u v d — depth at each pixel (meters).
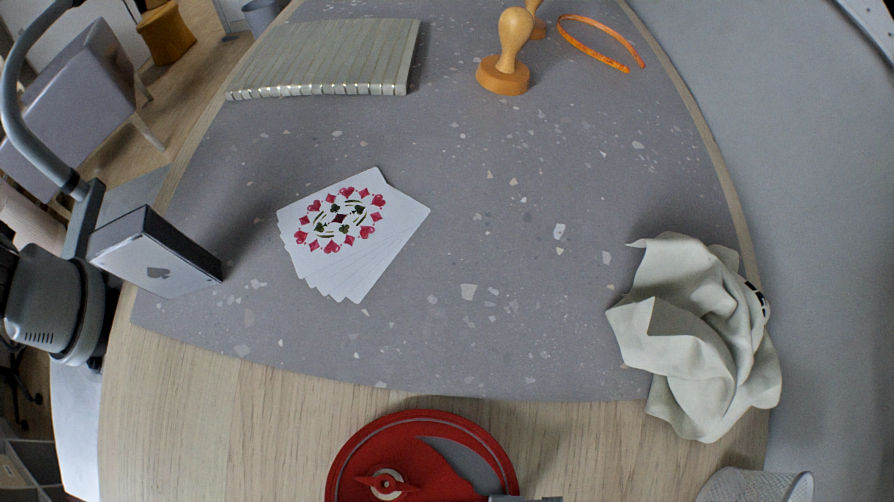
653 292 0.201
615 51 0.348
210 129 0.272
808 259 0.164
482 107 0.280
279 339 0.199
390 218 0.231
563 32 0.342
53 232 0.910
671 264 0.182
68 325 0.159
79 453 0.198
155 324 0.197
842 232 0.113
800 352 0.160
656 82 0.327
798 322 0.171
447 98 0.283
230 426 0.178
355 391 0.192
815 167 0.145
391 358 0.197
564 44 0.340
